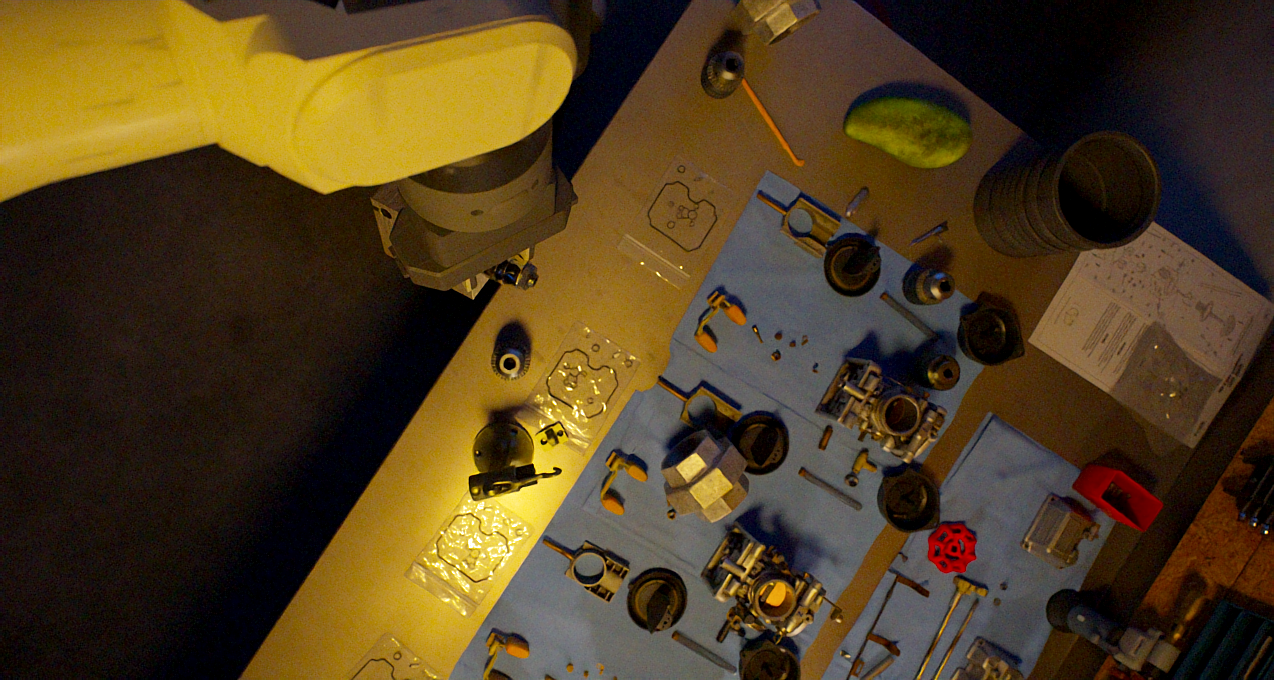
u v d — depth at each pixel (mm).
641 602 809
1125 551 891
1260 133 1147
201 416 1601
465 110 251
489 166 318
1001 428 858
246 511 1621
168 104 212
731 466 735
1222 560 779
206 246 1588
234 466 1614
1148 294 875
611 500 785
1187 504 865
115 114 205
